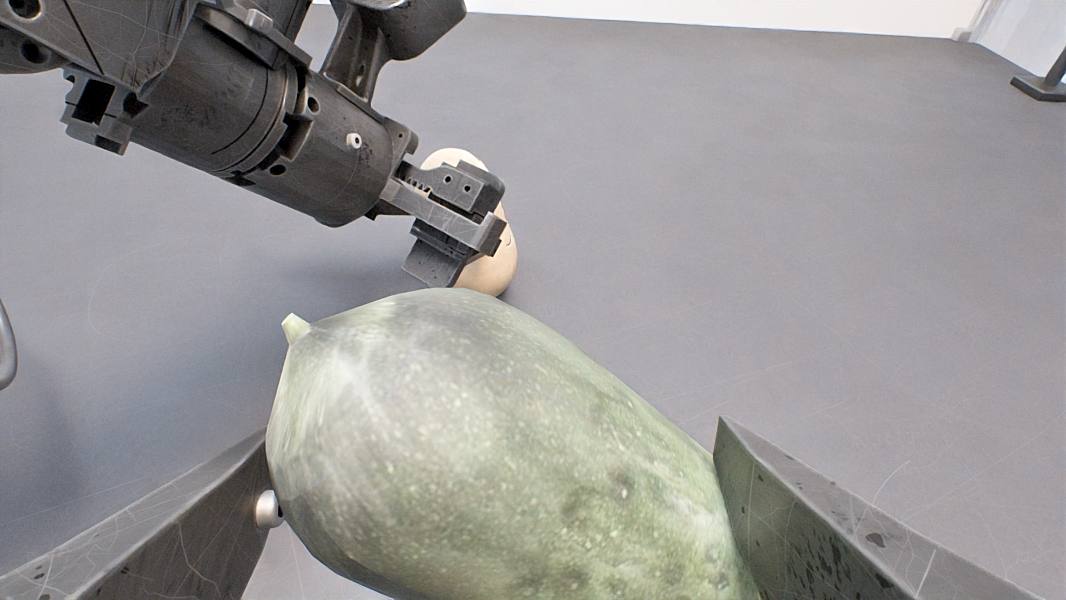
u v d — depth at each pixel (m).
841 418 0.338
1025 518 0.297
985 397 0.357
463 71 0.704
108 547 0.069
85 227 0.429
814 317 0.404
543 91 0.673
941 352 0.385
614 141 0.588
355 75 0.251
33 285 0.380
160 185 0.477
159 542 0.072
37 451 0.291
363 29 0.245
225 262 0.409
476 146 0.562
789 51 0.839
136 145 0.523
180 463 0.291
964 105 0.722
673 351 0.371
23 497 0.273
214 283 0.392
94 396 0.318
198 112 0.183
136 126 0.178
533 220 0.472
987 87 0.776
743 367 0.364
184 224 0.439
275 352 0.349
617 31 0.859
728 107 0.671
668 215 0.490
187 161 0.203
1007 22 1.741
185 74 0.174
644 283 0.420
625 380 0.350
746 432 0.099
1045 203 0.546
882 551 0.068
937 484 0.309
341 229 0.447
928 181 0.565
